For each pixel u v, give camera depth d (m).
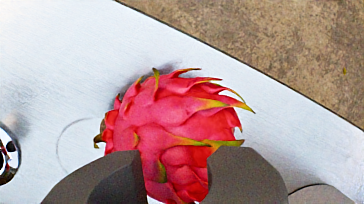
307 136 0.307
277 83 0.291
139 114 0.204
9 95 0.255
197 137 0.196
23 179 0.270
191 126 0.197
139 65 0.269
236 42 1.201
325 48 1.265
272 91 0.292
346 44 1.279
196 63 0.277
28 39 0.250
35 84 0.258
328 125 0.309
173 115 0.195
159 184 0.201
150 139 0.192
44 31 0.251
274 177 0.102
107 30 0.260
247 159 0.124
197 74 0.278
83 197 0.096
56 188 0.103
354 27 1.272
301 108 0.300
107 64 0.265
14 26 0.246
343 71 1.298
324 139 0.311
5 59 0.249
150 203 0.293
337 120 0.310
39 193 0.274
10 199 0.271
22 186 0.271
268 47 1.224
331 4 1.236
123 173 0.124
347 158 0.321
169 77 0.226
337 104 1.320
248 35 1.203
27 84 0.257
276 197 0.088
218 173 0.109
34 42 0.252
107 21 0.259
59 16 0.251
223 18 1.177
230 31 1.190
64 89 0.263
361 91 1.333
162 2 1.133
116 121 0.220
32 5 0.246
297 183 0.315
